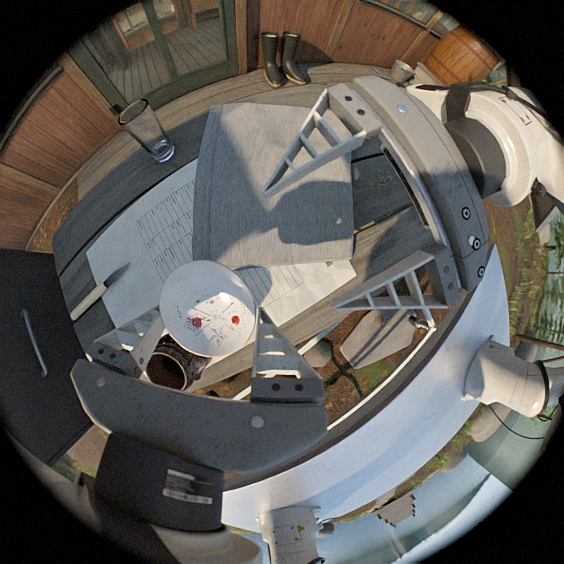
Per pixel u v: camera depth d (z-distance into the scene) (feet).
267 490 0.737
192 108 2.672
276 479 0.737
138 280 0.715
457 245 0.250
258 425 0.204
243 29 1.351
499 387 0.540
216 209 0.721
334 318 0.804
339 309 0.365
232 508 0.722
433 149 0.204
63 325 0.738
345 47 2.261
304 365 0.341
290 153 0.304
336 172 0.730
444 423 0.868
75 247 0.660
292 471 0.743
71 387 0.579
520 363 0.460
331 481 0.778
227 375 0.768
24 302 0.415
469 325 0.832
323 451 0.763
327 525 6.027
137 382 0.220
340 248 0.757
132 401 0.188
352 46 2.201
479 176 0.176
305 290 0.786
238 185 0.730
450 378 0.832
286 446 0.183
